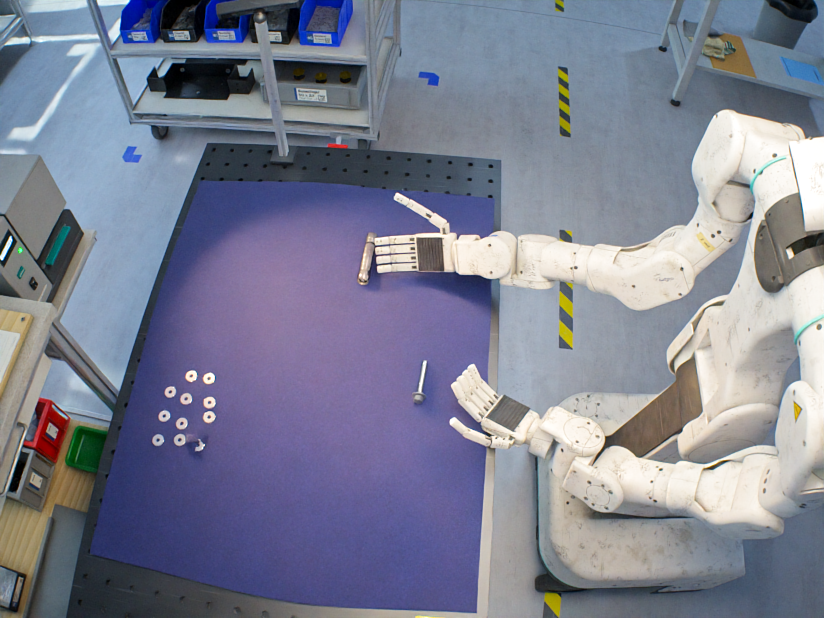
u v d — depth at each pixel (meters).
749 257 0.823
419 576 1.058
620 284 1.114
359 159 1.567
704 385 1.035
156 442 1.164
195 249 1.408
